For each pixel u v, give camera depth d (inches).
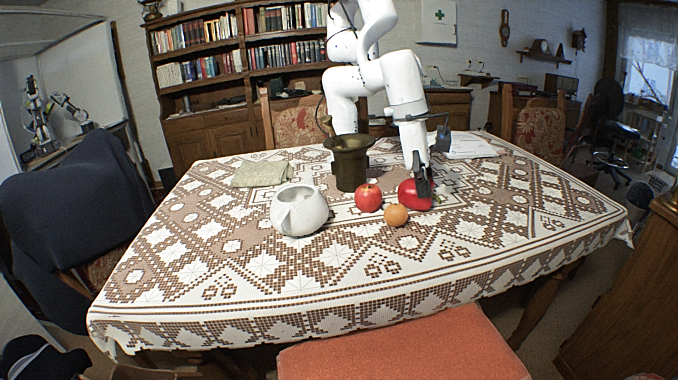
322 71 97.76
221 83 92.64
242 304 15.18
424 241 19.96
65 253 17.52
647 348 15.21
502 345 17.15
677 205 14.26
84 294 20.15
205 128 86.58
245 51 78.62
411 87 18.76
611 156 80.34
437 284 16.33
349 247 20.03
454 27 89.78
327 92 30.24
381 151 38.15
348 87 29.15
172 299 15.30
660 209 15.70
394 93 19.39
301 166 34.89
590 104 62.00
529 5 93.38
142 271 17.85
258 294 15.94
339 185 27.77
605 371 20.81
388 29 22.82
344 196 27.03
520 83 101.90
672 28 56.07
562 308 40.37
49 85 58.85
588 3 93.08
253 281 17.15
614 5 87.03
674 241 14.01
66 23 62.61
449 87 95.65
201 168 37.53
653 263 16.63
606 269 45.61
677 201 14.24
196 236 22.10
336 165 26.82
